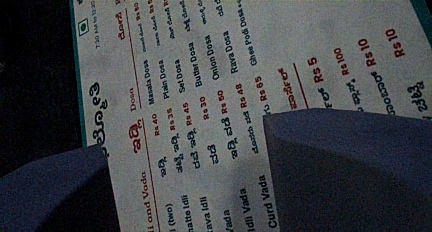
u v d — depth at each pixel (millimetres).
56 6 326
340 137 58
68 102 293
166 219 223
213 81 223
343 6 189
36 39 334
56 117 298
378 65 175
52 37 321
